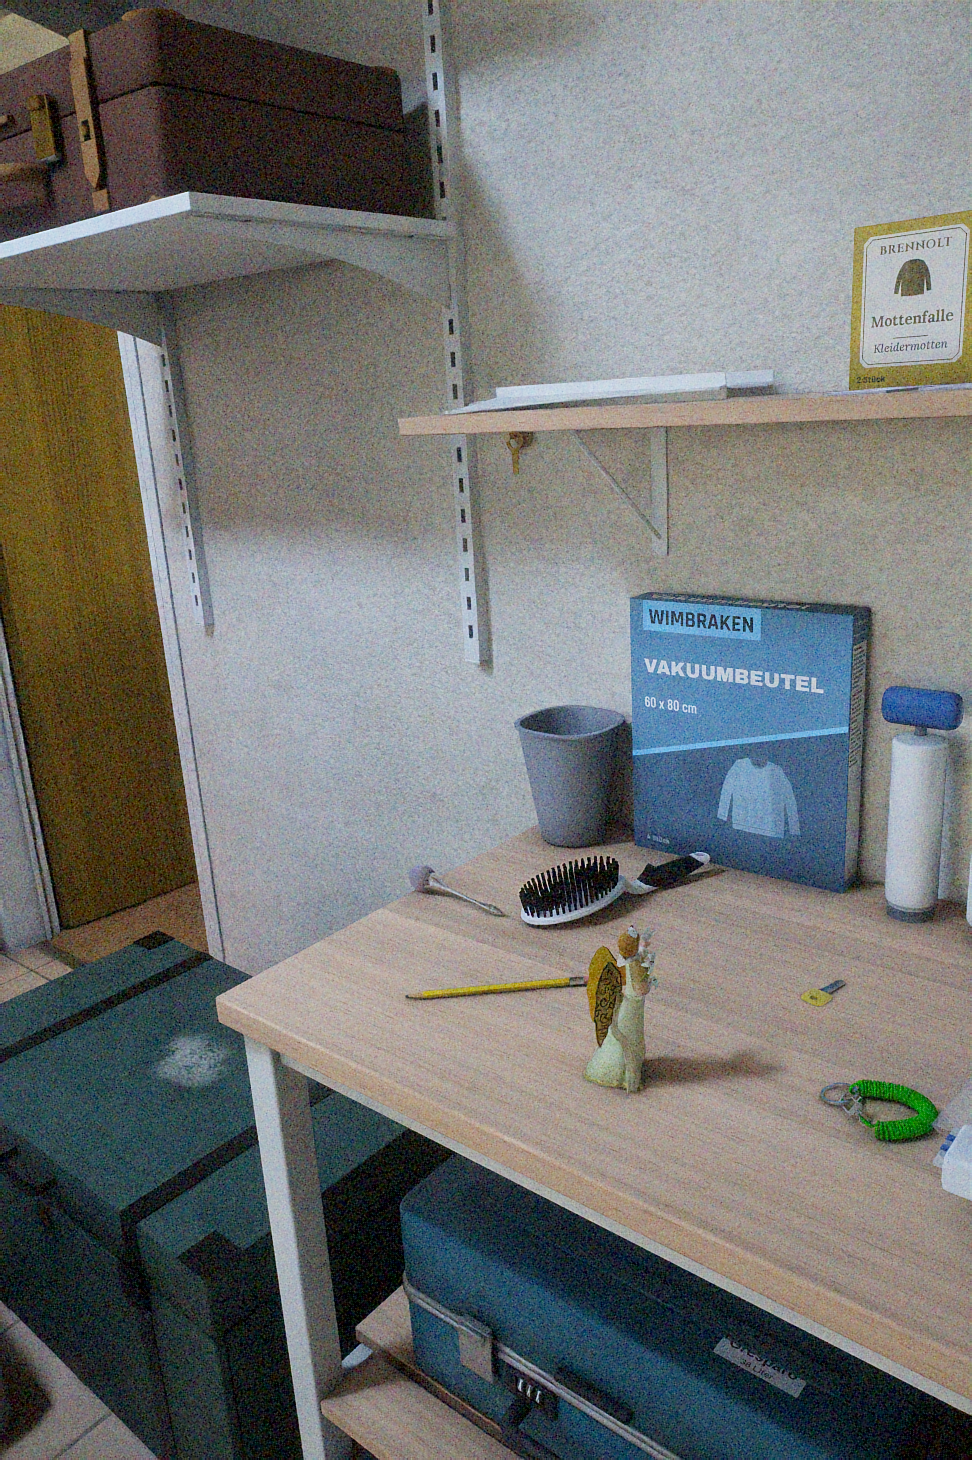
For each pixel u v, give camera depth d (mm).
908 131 975
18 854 2710
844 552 1113
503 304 1299
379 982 1037
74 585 2693
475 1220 1083
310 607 1668
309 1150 1080
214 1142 1357
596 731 1255
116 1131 1389
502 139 1242
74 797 2785
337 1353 1157
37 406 2559
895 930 1073
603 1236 1053
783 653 1124
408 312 1395
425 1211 1100
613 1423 968
